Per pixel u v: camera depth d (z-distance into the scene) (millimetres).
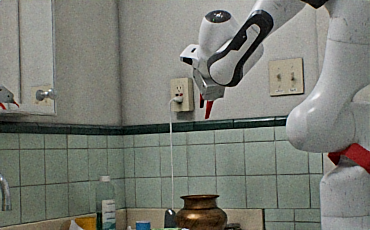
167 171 2358
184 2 2356
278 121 2156
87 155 2259
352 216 1390
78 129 2216
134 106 2445
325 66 1404
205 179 2284
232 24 1727
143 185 2405
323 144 1397
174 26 2373
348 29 1347
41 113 1879
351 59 1358
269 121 2171
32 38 1863
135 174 2423
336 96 1378
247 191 2207
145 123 2420
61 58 2183
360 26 1340
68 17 2228
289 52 2161
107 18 2426
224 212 2045
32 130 2020
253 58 1720
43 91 1891
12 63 1787
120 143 2436
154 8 2416
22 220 1966
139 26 2445
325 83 1396
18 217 1952
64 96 2185
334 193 1404
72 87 2225
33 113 1850
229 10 2270
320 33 2091
